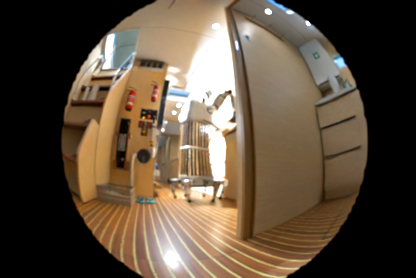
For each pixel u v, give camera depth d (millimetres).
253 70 775
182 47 1753
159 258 299
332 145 893
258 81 767
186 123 1814
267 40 1033
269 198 629
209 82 2697
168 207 1160
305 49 1352
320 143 1012
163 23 1210
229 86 2824
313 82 1322
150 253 317
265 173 645
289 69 1038
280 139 740
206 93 2063
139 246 344
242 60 727
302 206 748
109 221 472
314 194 843
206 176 1740
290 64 1093
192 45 1731
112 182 1420
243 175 580
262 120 704
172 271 232
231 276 225
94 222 341
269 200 627
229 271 257
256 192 602
